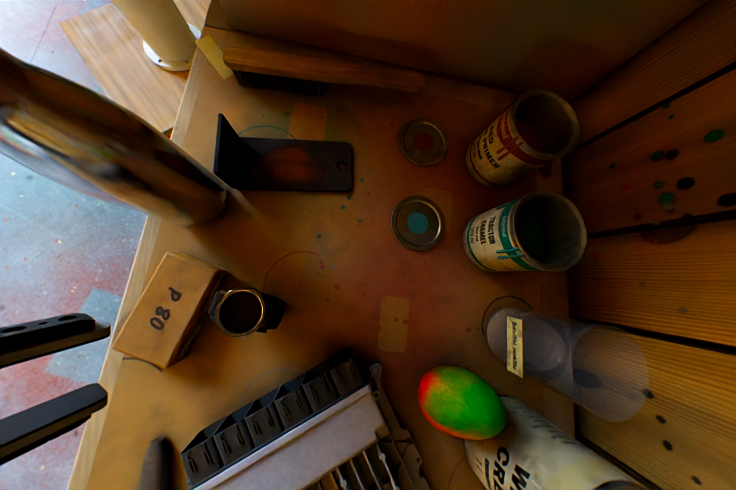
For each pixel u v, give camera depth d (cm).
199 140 29.6
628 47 29.3
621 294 28.4
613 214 30.3
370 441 22.6
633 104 29.8
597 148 33.4
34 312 94.8
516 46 30.7
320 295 28.3
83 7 119.5
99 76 46.5
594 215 32.6
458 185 33.3
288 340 27.0
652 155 27.1
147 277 26.2
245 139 29.9
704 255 22.4
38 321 11.7
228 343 26.1
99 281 99.7
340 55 34.8
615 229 29.9
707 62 23.8
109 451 23.1
